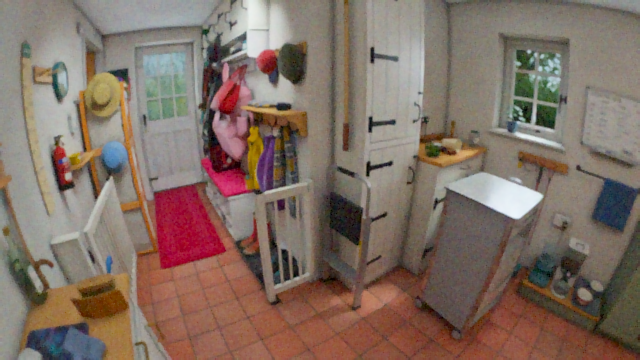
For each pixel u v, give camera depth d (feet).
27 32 1.779
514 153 5.681
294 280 5.492
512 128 5.636
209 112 8.543
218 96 6.135
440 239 4.293
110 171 5.326
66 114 3.846
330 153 5.193
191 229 7.969
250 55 5.330
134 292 4.626
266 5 5.084
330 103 4.847
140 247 6.395
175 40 8.796
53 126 3.154
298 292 5.593
